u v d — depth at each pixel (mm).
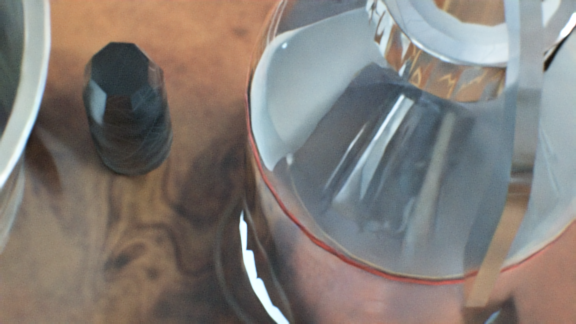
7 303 543
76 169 557
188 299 545
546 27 321
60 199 554
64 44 569
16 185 504
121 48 491
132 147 524
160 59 569
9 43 492
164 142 540
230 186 557
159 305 544
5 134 422
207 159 559
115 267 548
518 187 277
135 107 494
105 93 487
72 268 547
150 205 554
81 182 555
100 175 556
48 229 550
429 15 317
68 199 554
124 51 491
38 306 543
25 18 432
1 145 421
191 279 547
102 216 552
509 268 395
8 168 416
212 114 564
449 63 320
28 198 553
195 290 546
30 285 545
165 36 572
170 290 546
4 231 530
